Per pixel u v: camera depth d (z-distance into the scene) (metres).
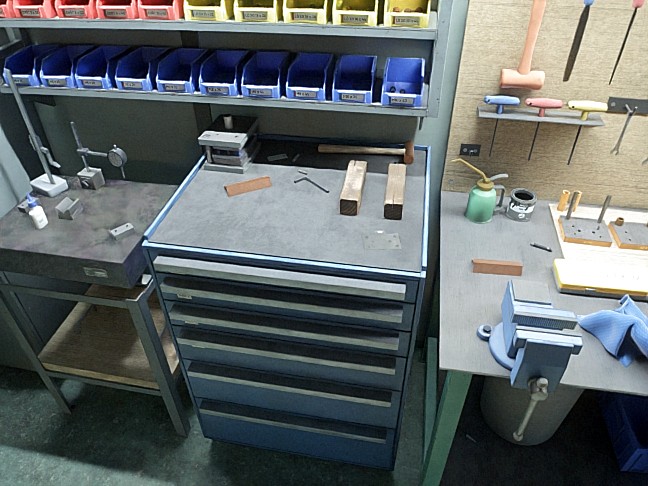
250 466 1.803
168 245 1.232
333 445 1.675
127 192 1.636
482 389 1.839
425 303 2.016
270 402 1.578
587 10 1.194
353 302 1.209
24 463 1.816
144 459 1.828
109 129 1.771
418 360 2.160
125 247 1.412
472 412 1.766
